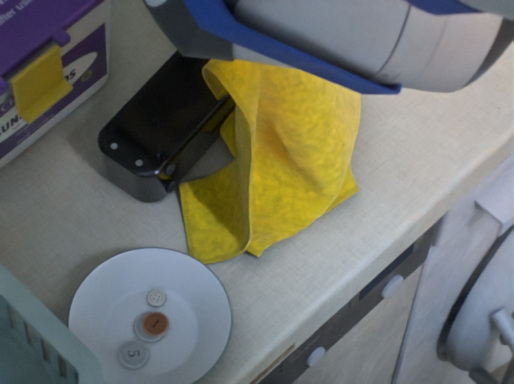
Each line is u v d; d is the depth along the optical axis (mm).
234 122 1097
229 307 1006
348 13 628
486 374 1599
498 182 1265
